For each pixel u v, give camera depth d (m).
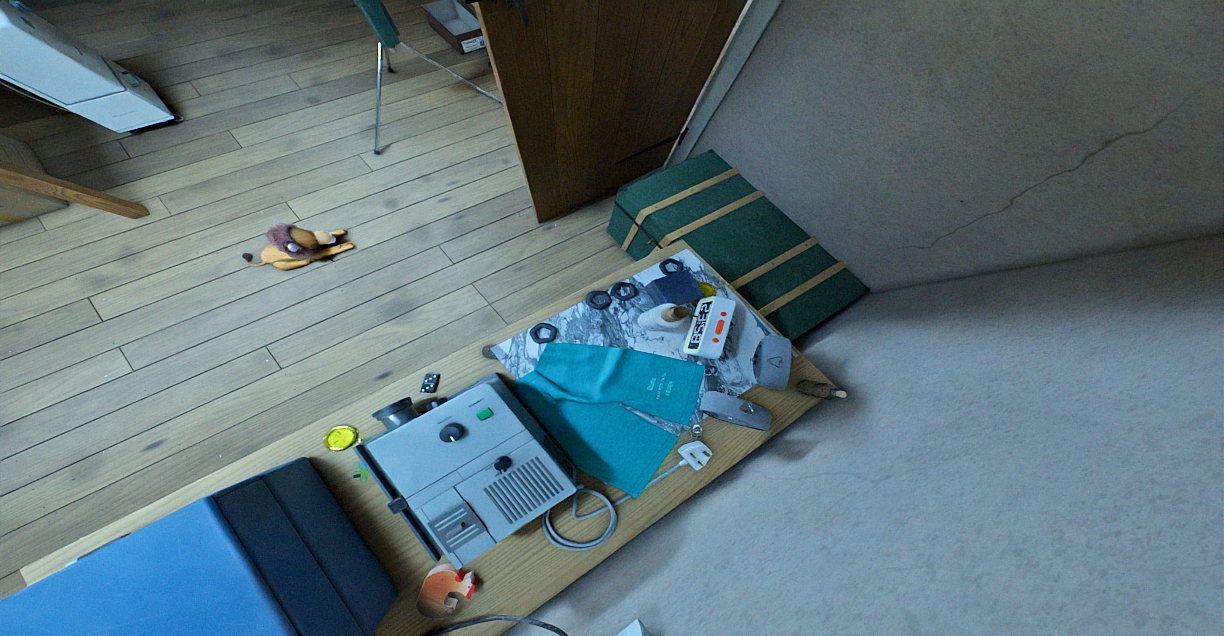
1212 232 0.587
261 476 0.480
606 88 0.906
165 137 1.476
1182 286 0.510
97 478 1.093
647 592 0.479
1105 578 0.265
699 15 0.838
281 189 1.459
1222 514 0.266
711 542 0.506
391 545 0.542
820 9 0.789
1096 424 0.381
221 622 0.373
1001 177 0.750
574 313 0.689
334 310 1.329
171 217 1.373
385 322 1.343
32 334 1.196
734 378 0.683
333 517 0.519
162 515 0.523
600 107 0.969
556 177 1.215
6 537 1.027
